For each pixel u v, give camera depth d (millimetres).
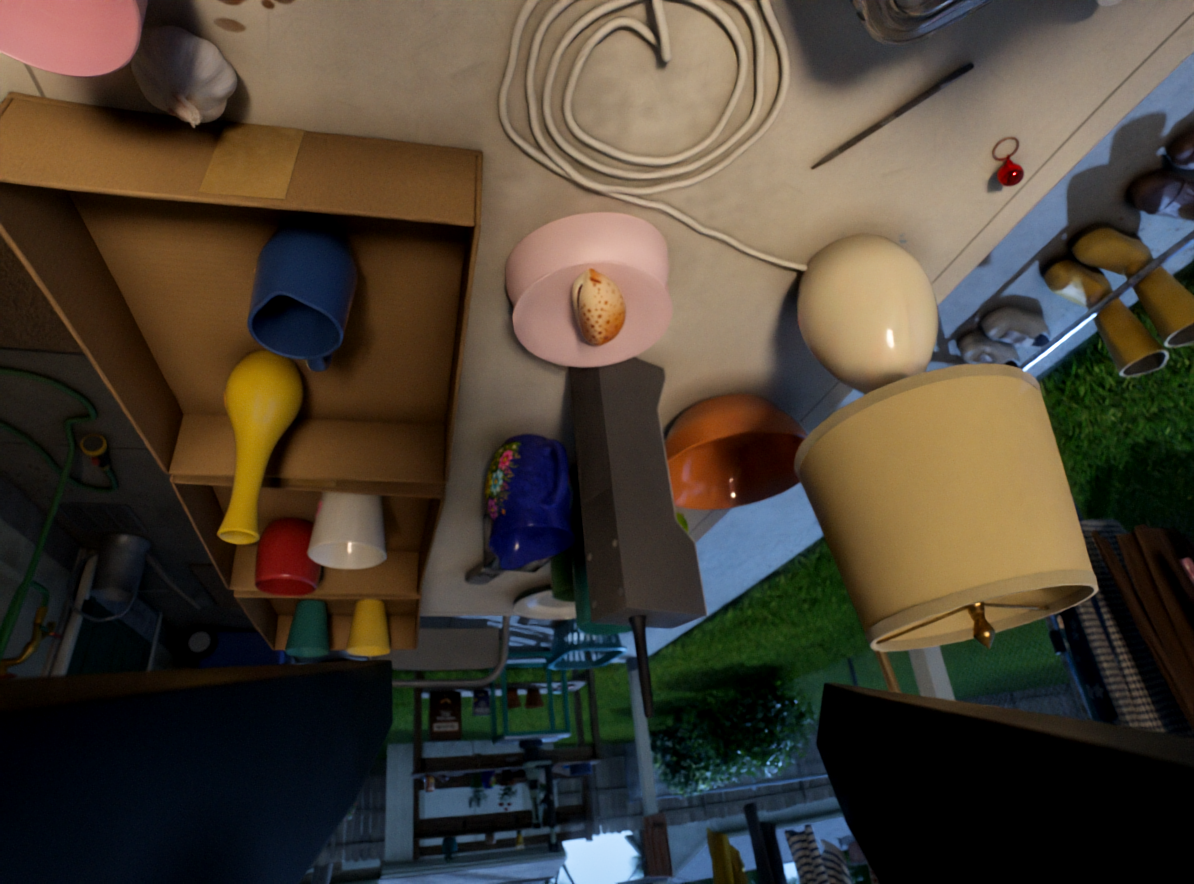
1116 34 390
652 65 387
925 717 65
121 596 2539
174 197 341
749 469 810
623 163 450
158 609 3356
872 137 447
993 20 375
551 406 709
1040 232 1586
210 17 328
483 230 488
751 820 3365
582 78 390
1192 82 1240
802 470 479
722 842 3643
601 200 476
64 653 2404
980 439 382
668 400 725
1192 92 1260
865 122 435
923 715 66
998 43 389
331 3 331
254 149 373
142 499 2286
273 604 1173
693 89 404
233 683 56
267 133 383
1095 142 463
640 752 5216
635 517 543
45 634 2099
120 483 2168
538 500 695
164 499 2304
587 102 405
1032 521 362
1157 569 1347
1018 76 410
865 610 418
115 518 2383
